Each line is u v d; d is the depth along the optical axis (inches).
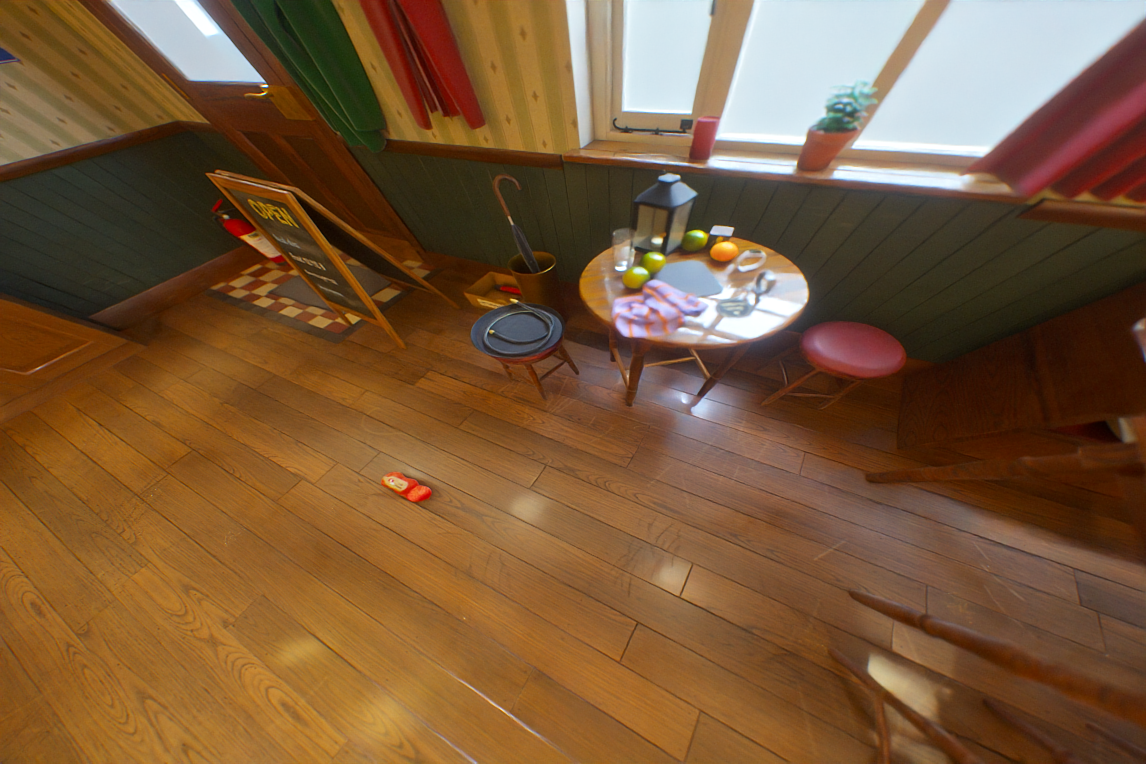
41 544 46.51
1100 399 27.78
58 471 53.83
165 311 80.19
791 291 29.83
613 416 53.34
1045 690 31.35
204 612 39.99
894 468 45.21
